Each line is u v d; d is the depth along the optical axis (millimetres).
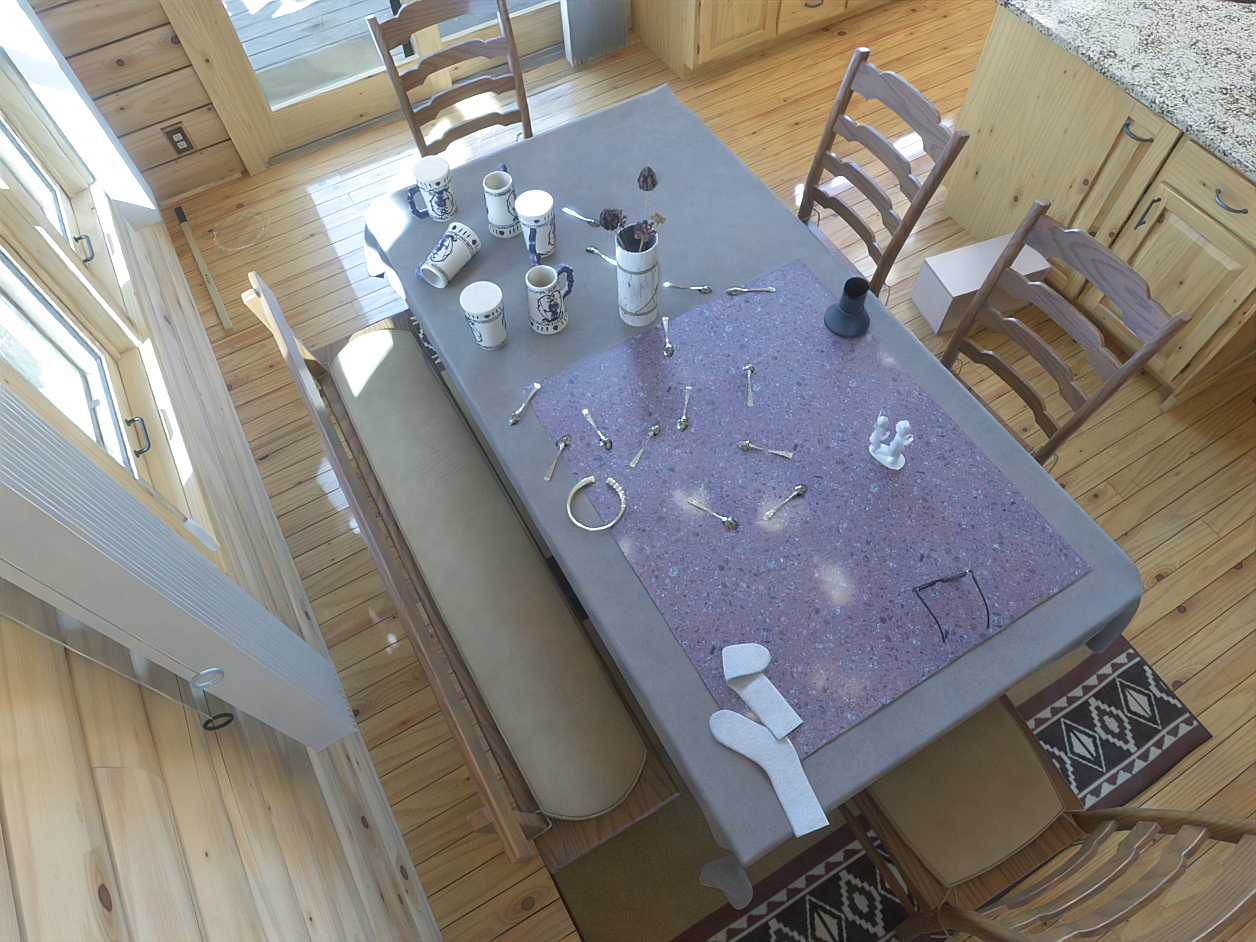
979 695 1643
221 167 3603
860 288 2080
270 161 3724
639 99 2653
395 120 3849
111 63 3064
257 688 1340
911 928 1931
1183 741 2296
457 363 2122
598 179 2474
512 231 2345
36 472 851
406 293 2416
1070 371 2060
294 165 3710
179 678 1307
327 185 3631
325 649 2514
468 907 2153
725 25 3678
